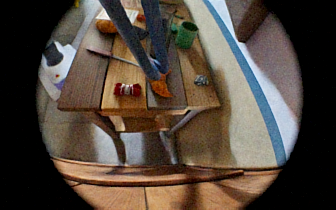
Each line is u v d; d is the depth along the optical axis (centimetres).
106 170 53.1
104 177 26.6
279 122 26.6
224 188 21.1
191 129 79.6
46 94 103.3
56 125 94.1
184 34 52.6
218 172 33.9
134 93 39.4
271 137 28.5
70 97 35.8
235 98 42.4
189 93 47.1
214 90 50.9
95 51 44.7
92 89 38.9
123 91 38.7
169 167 79.0
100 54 45.7
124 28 21.2
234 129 42.4
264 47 30.5
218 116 52.0
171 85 47.0
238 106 40.9
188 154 83.9
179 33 54.4
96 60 44.7
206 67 56.7
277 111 27.3
